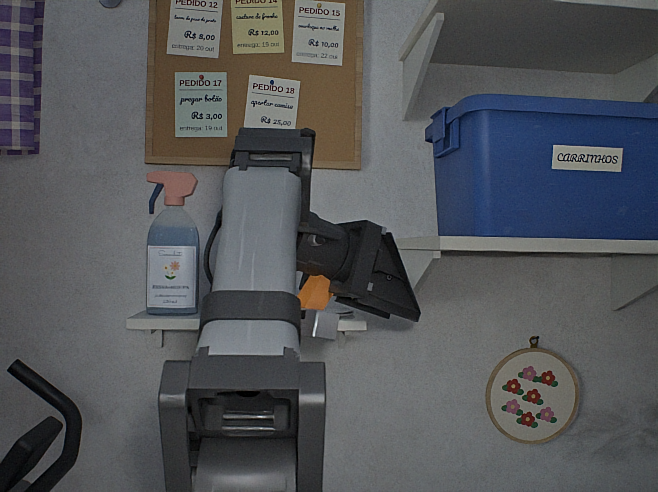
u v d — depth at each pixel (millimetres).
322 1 1069
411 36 982
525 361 1110
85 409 1049
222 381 298
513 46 993
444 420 1110
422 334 1105
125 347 1055
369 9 1091
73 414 1005
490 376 1110
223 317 327
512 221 836
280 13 1062
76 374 1047
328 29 1070
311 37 1068
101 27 1046
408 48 1019
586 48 990
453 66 1106
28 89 773
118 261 1052
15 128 767
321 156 1073
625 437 1145
